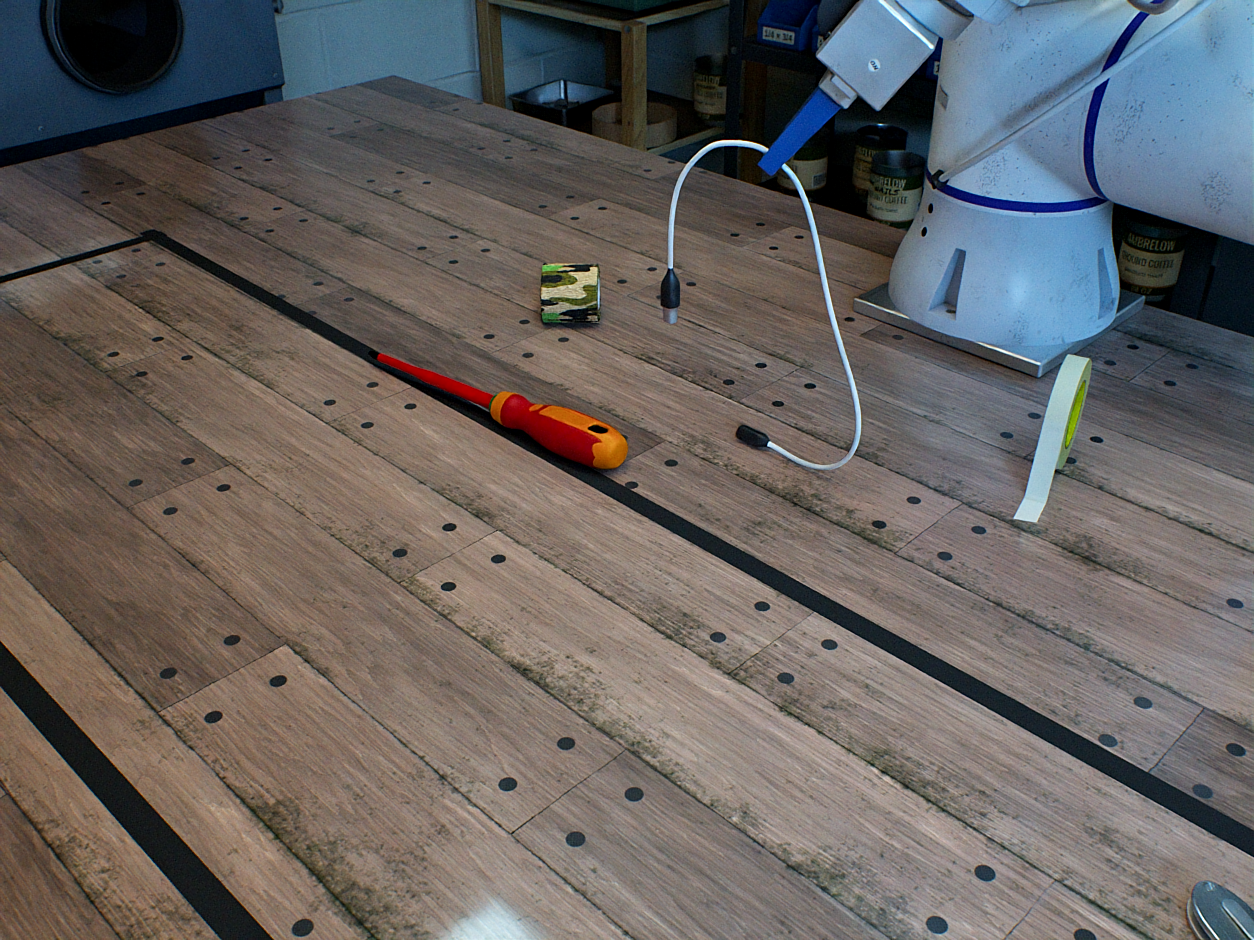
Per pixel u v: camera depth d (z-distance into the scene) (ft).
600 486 2.915
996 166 3.250
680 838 2.023
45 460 3.038
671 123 8.898
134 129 5.814
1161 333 3.573
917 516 2.799
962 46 3.201
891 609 2.519
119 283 3.942
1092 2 2.987
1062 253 3.336
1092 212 3.318
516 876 1.962
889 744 2.198
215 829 2.048
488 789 2.117
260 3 5.993
